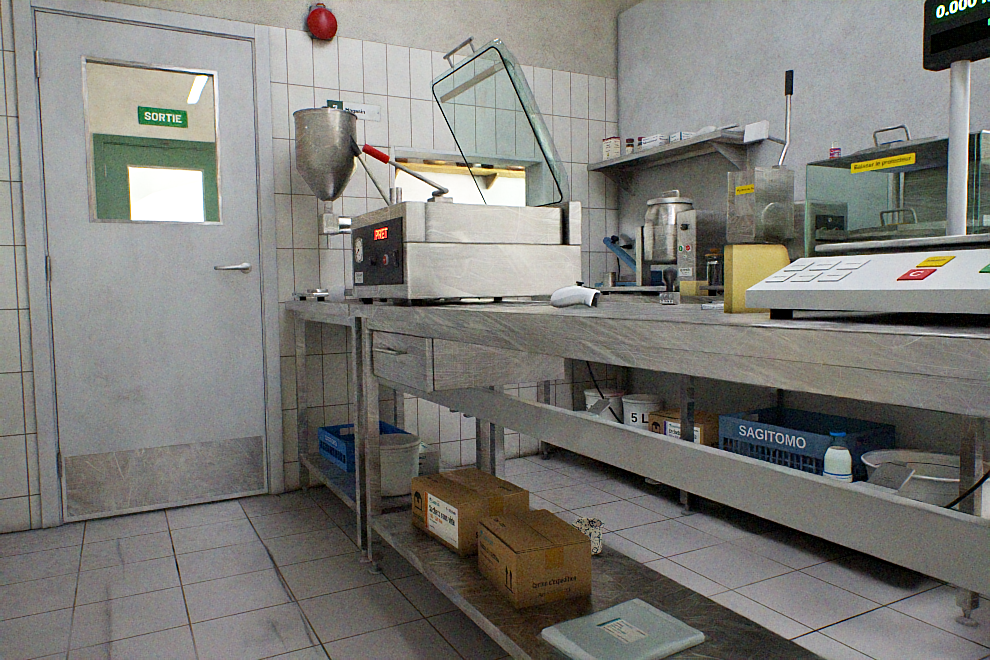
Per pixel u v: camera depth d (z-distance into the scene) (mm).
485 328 1475
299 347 3201
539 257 2050
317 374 3361
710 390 3559
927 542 1073
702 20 3497
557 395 4010
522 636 1515
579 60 3967
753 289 984
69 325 2877
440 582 1827
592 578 1808
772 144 3161
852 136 2819
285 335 3282
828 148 2915
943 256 838
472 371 1966
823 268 953
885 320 892
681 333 962
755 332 850
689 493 2893
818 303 891
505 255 1997
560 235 2100
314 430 3368
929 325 781
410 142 3522
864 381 766
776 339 823
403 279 1889
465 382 1958
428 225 1903
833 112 2888
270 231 3216
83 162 2872
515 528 1783
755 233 2586
